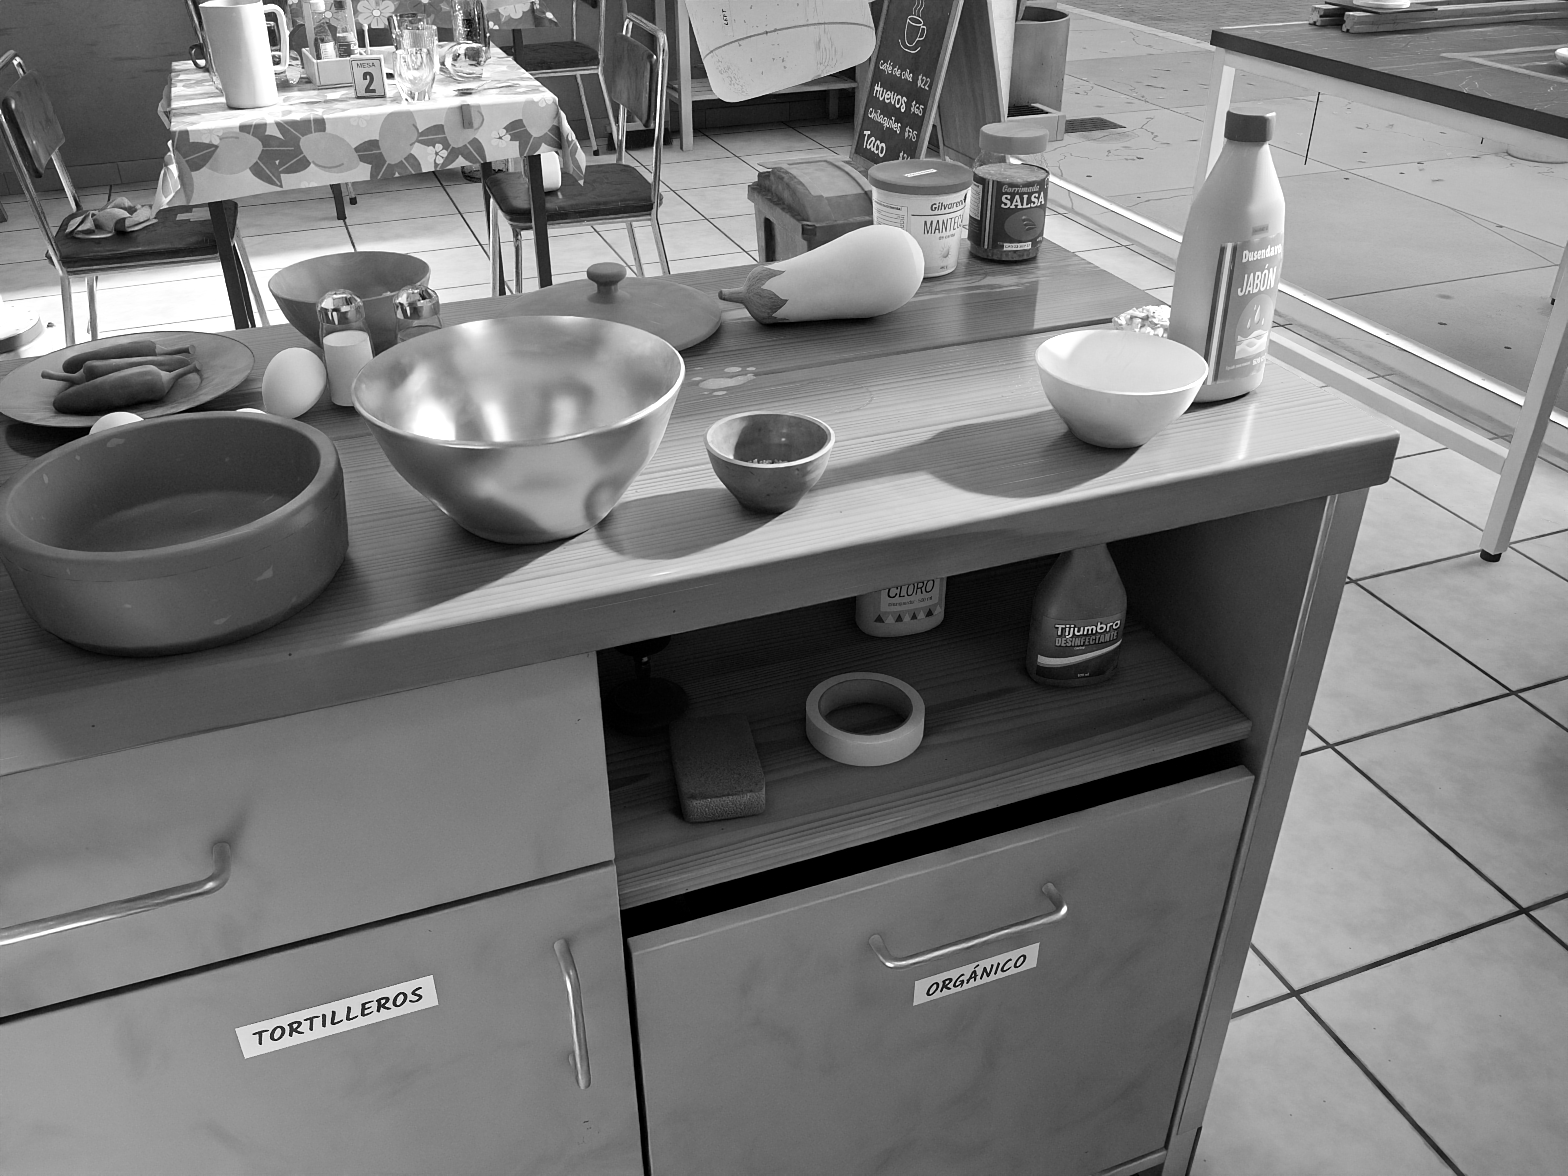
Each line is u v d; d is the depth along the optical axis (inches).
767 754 43.57
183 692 28.37
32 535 30.08
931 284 49.08
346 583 31.21
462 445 29.04
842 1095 45.70
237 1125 36.24
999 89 174.12
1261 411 39.42
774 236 134.77
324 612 30.14
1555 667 93.01
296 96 115.49
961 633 49.61
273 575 28.68
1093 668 46.27
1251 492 37.19
